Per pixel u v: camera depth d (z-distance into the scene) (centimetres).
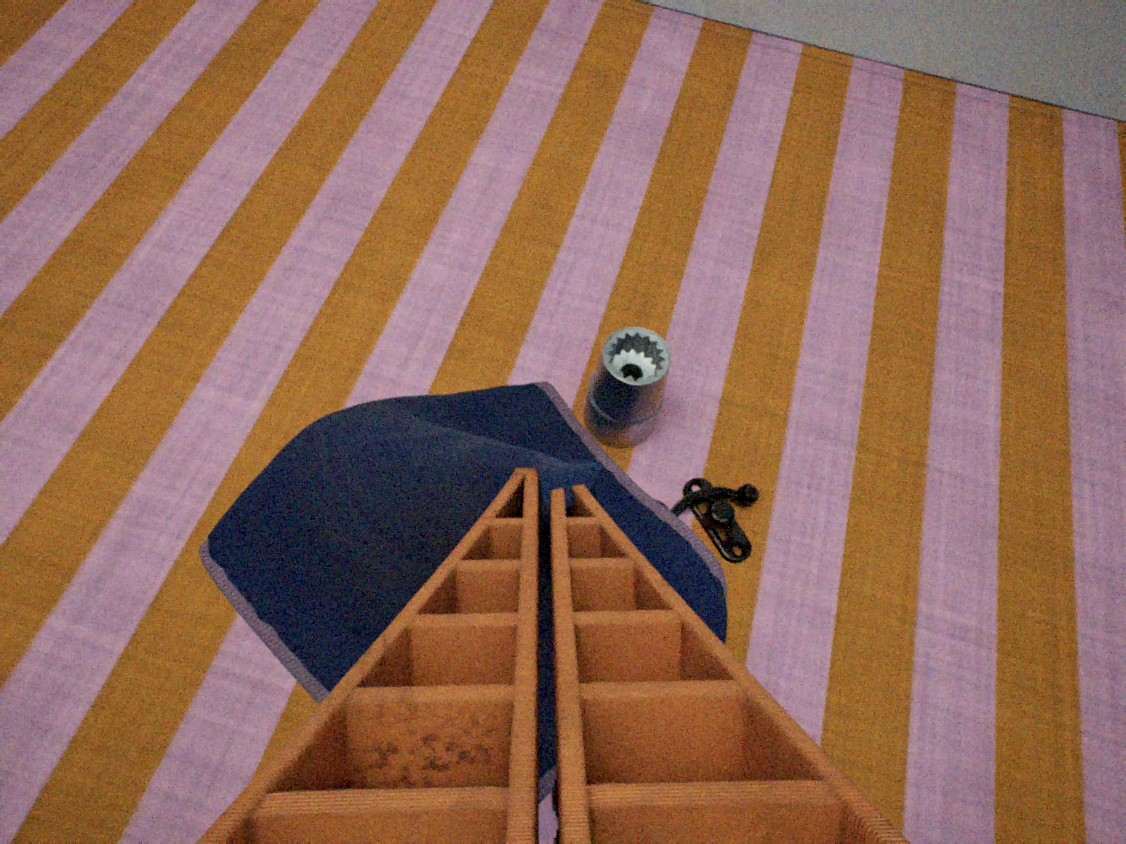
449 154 39.0
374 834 6.6
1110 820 26.5
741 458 32.0
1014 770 27.0
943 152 41.8
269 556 27.3
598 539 12.0
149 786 24.8
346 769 8.0
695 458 31.8
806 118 42.3
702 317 35.3
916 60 44.3
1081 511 32.0
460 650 9.3
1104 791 26.9
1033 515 31.8
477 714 7.9
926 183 40.5
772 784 6.7
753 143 41.0
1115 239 39.6
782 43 45.2
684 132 41.0
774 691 27.6
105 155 37.2
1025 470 32.8
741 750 8.1
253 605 27.4
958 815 26.2
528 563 10.7
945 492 32.0
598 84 42.3
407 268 35.4
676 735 8.0
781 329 35.3
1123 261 38.9
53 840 24.0
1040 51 42.1
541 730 24.5
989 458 32.9
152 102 39.1
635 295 35.6
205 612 27.5
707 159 40.2
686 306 35.5
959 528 31.2
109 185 36.3
